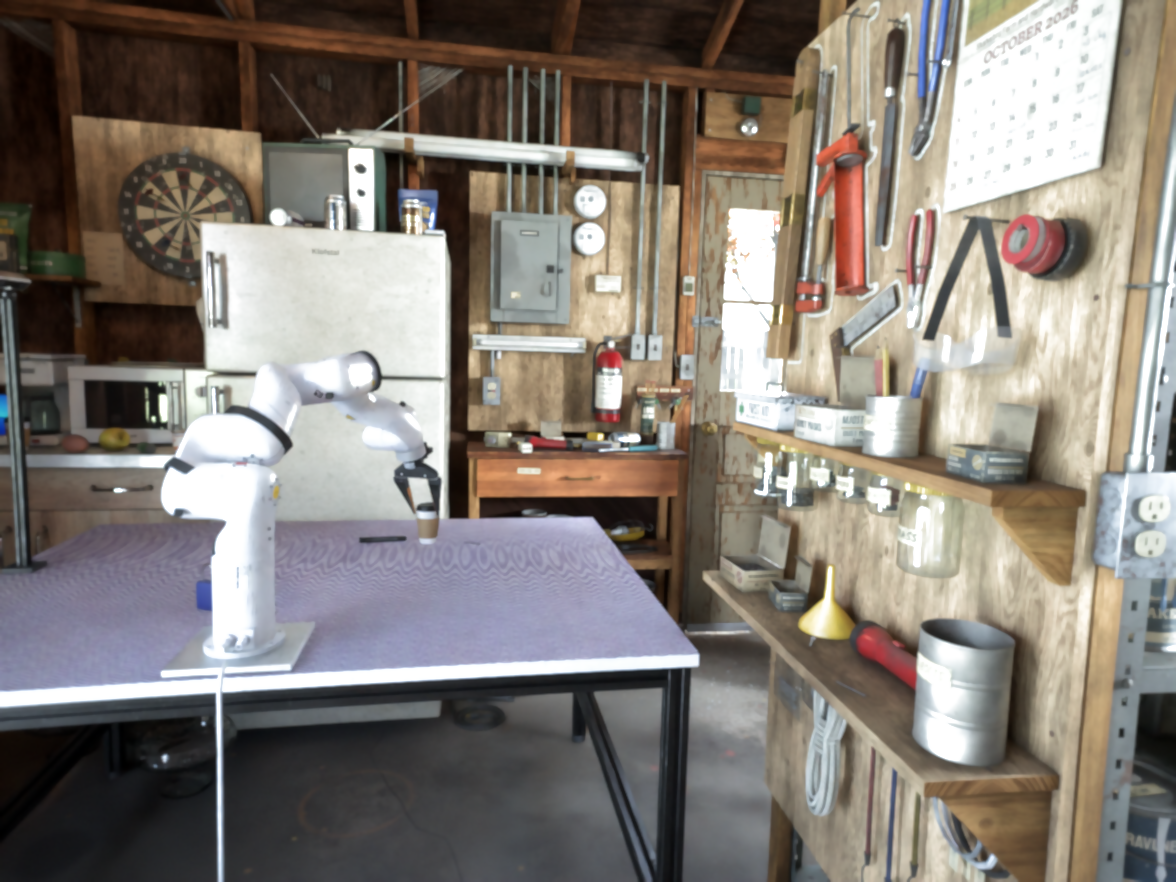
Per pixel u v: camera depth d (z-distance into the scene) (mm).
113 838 1916
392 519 2364
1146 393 790
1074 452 839
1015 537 832
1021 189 910
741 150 3161
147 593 1559
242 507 1203
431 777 2197
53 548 1876
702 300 3212
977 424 995
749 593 1464
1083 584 832
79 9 2711
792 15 2995
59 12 2701
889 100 1187
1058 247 809
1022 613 914
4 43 2762
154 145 2784
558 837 1945
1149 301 786
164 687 1161
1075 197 844
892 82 1179
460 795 2113
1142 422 794
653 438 3338
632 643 1355
